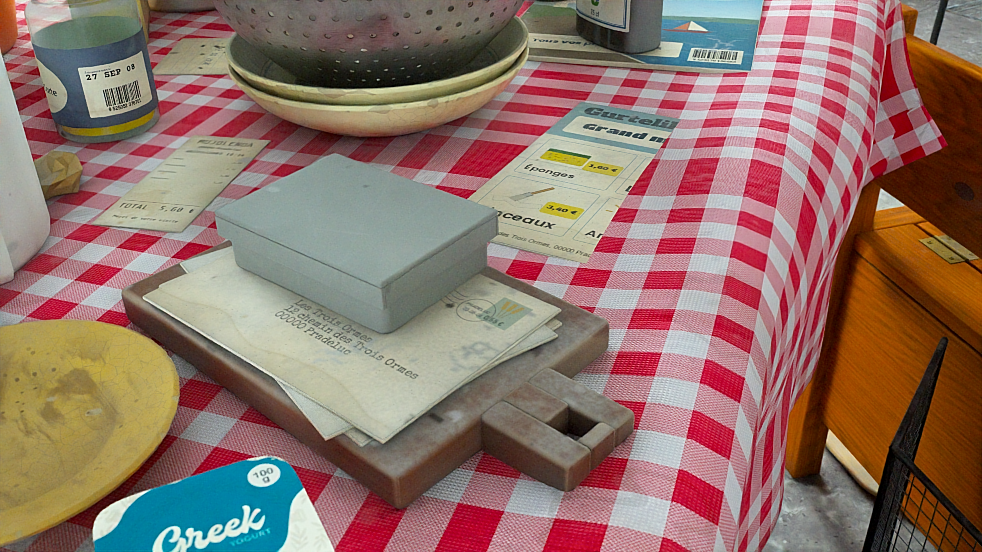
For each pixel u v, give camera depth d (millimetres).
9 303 498
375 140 662
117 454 376
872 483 1403
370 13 560
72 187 600
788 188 582
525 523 356
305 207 461
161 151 655
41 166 591
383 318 419
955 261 1153
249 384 410
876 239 1204
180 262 491
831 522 1363
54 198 598
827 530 1351
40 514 347
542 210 568
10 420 408
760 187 569
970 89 977
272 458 318
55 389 425
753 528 620
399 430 371
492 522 358
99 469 370
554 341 425
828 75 733
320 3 556
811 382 1342
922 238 1203
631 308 471
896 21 947
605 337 440
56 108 658
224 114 708
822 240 607
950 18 3277
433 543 352
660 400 403
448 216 450
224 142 663
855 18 841
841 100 702
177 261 530
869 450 1264
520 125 678
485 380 403
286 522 295
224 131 681
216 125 691
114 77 647
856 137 679
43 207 547
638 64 766
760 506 620
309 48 584
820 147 647
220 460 394
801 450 1406
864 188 1185
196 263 482
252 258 463
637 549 335
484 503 367
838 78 731
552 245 533
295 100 613
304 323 433
